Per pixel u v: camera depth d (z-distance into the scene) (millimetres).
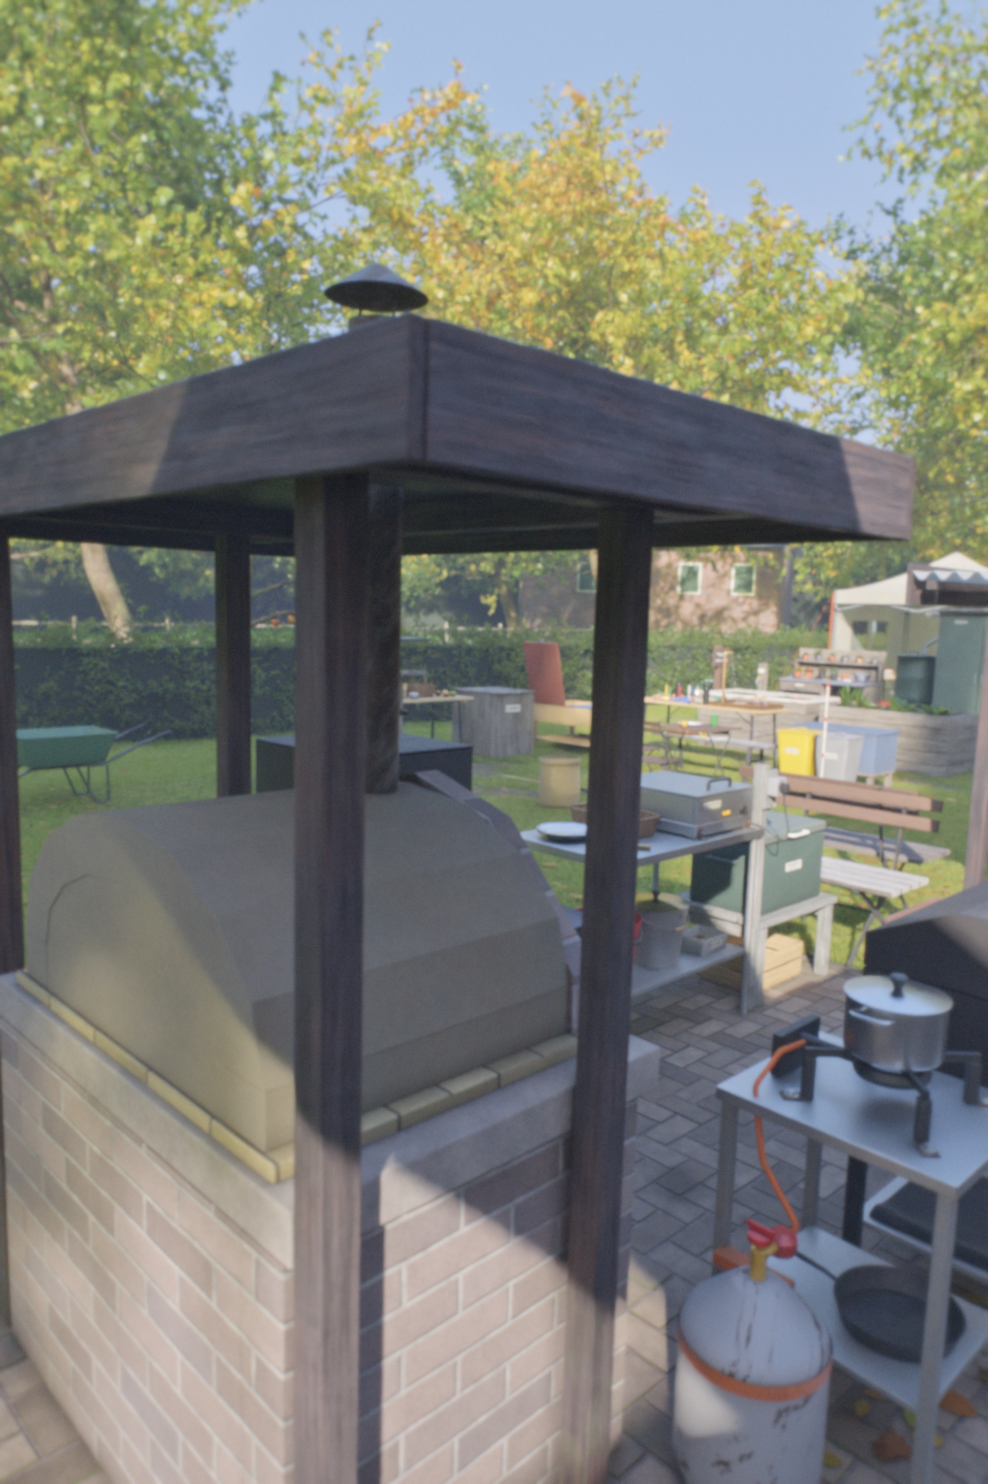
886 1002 2104
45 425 1682
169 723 12541
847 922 5852
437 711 15863
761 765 4404
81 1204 2026
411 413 1015
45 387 27837
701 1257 2794
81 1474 2038
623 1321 2098
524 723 12363
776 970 4869
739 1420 1889
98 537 2722
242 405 1236
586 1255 1859
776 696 13511
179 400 1348
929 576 4473
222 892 1654
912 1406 1997
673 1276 2710
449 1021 1787
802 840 4818
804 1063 2183
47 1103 2126
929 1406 1950
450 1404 1753
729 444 1400
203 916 1626
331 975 1346
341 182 24074
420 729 14632
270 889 1702
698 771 11449
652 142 25782
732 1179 2265
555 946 1996
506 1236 1805
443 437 1046
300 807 1342
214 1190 1602
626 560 1677
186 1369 1726
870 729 10559
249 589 2660
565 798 9029
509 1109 1761
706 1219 2965
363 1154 1603
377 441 1052
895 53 26035
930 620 20329
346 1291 1429
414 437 1021
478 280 26326
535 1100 1797
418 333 1010
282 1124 1557
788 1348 1901
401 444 1024
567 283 28984
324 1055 1353
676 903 4213
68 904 2045
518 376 1109
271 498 2379
